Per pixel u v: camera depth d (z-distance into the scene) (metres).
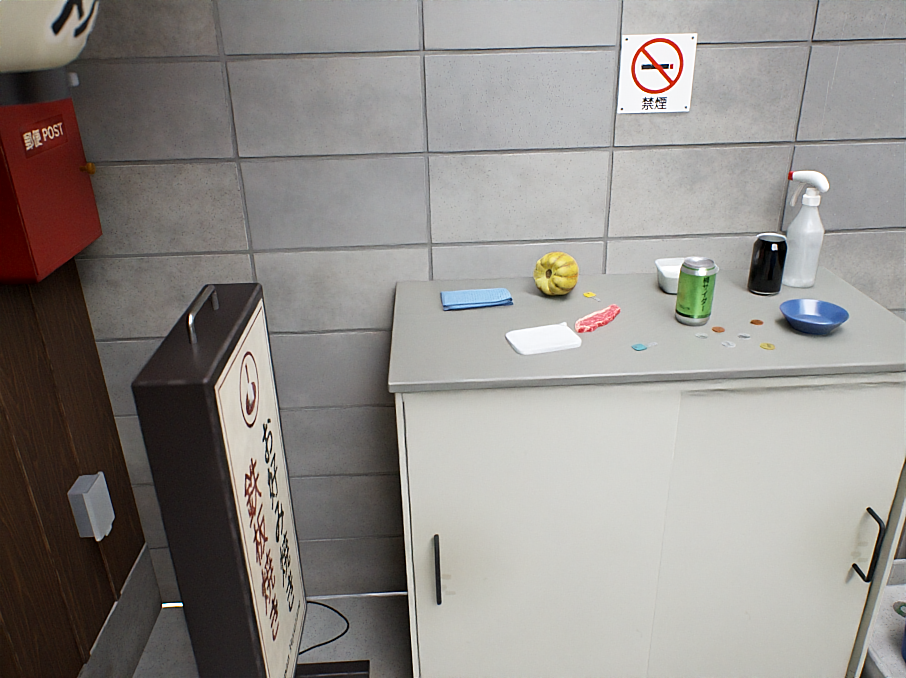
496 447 1.316
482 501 1.364
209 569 1.182
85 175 1.422
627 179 1.603
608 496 1.373
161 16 1.425
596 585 1.462
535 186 1.600
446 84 1.502
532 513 1.381
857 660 1.586
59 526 1.508
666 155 1.585
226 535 1.156
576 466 1.342
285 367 1.751
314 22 1.443
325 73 1.482
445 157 1.564
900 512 1.418
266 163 1.551
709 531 1.443
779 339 1.352
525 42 1.477
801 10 1.477
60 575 1.490
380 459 1.871
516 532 1.398
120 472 1.806
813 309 1.426
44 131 1.275
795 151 1.594
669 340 1.357
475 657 1.528
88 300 1.657
